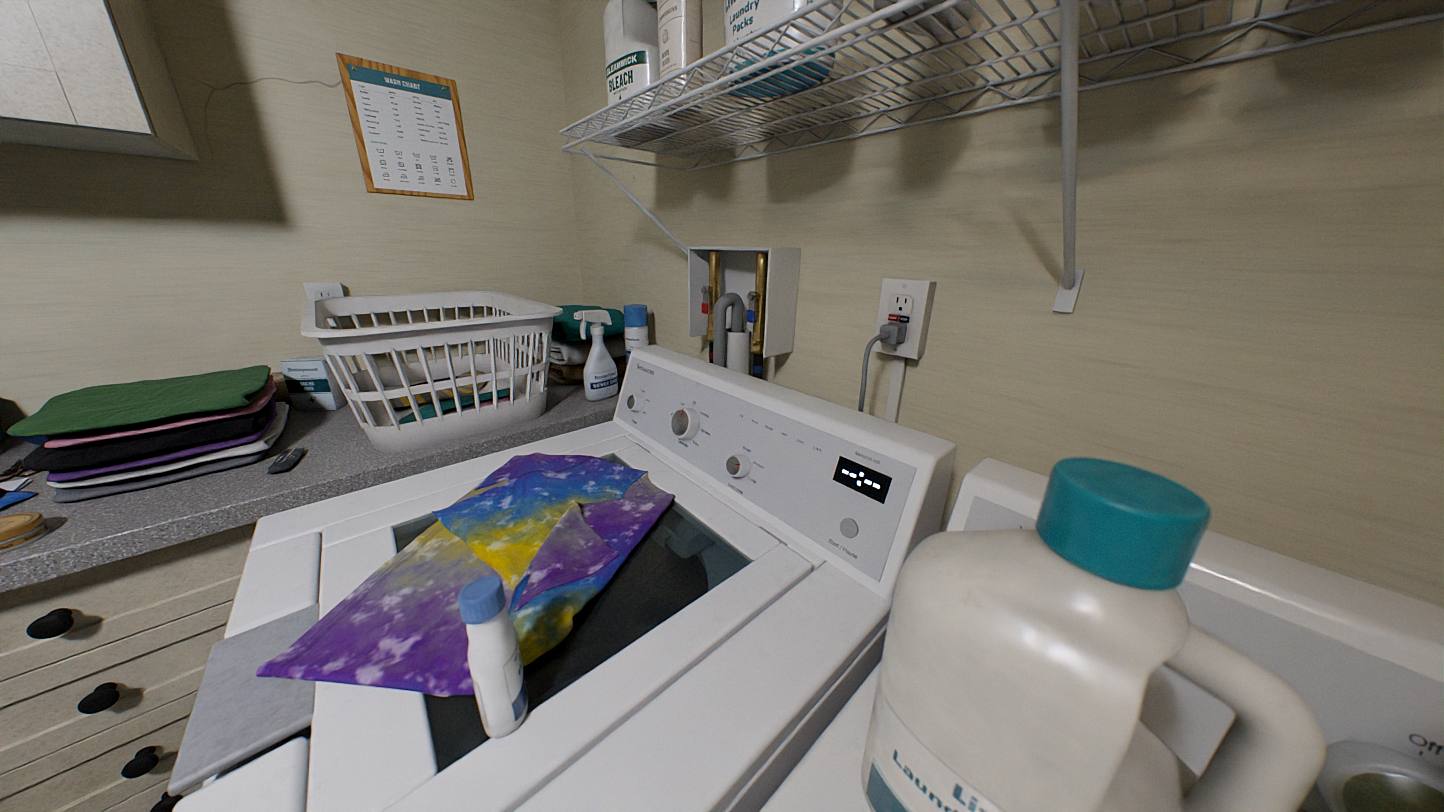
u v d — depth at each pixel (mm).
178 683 663
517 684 335
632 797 301
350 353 685
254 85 924
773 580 496
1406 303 335
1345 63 335
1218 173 393
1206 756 296
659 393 837
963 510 426
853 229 681
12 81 587
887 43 588
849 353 732
